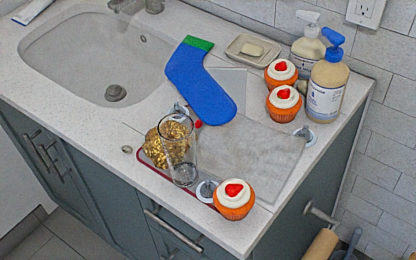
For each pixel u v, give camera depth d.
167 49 1.233
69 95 1.061
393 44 0.940
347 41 1.005
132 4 1.276
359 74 1.040
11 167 1.574
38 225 1.818
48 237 1.787
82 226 1.807
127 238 1.420
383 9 0.884
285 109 0.920
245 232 0.808
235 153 0.916
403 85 0.992
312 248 0.991
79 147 0.977
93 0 1.299
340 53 0.836
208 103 0.991
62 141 1.122
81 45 1.367
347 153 1.220
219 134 0.950
